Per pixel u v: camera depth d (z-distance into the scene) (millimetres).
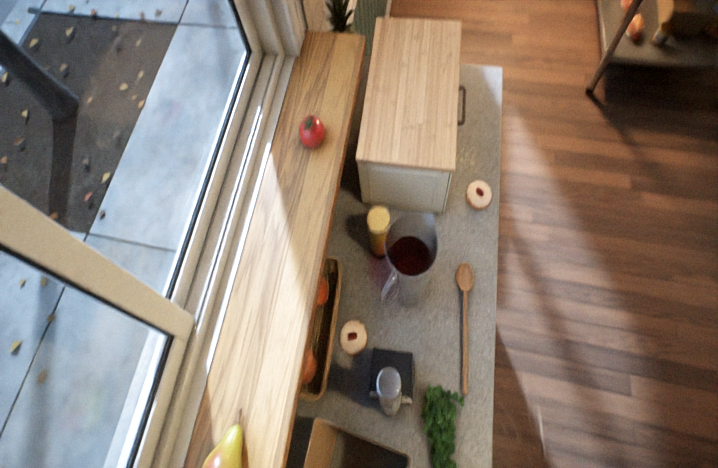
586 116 2224
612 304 1833
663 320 1784
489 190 1071
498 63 2431
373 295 1009
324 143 914
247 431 700
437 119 943
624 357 1745
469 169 1115
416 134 933
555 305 1859
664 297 1820
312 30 1124
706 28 2015
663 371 1708
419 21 1068
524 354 1793
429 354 941
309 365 892
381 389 663
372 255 1050
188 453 697
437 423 848
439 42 1033
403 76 1003
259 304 786
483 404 889
